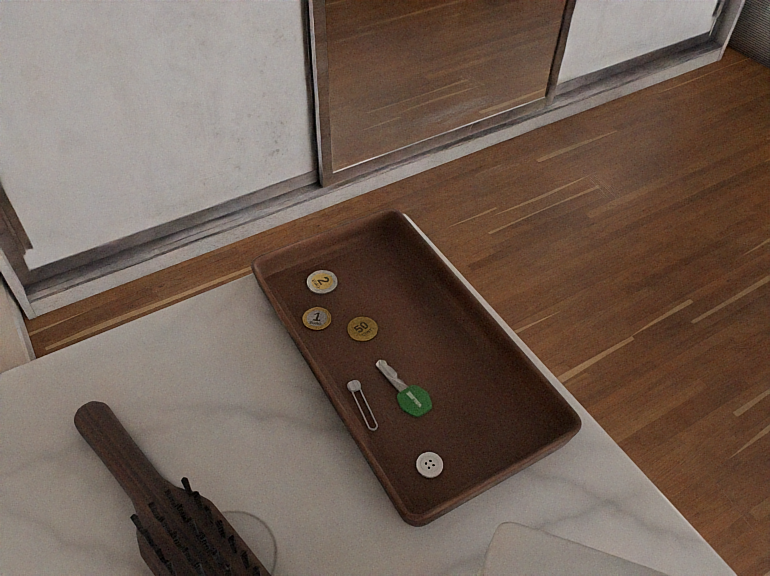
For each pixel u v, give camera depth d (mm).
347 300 557
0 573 413
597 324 1646
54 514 438
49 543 426
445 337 534
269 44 1542
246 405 494
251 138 1685
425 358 520
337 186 1885
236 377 510
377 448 469
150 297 1680
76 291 1647
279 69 1598
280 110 1676
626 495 453
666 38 2309
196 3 1394
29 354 1481
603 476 462
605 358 1579
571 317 1659
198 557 404
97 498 446
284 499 447
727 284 1739
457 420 484
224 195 1758
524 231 1858
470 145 2059
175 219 1723
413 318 546
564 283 1733
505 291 1712
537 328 1634
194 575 398
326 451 471
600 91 2225
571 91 2221
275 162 1775
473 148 2076
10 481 453
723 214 1917
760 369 1565
